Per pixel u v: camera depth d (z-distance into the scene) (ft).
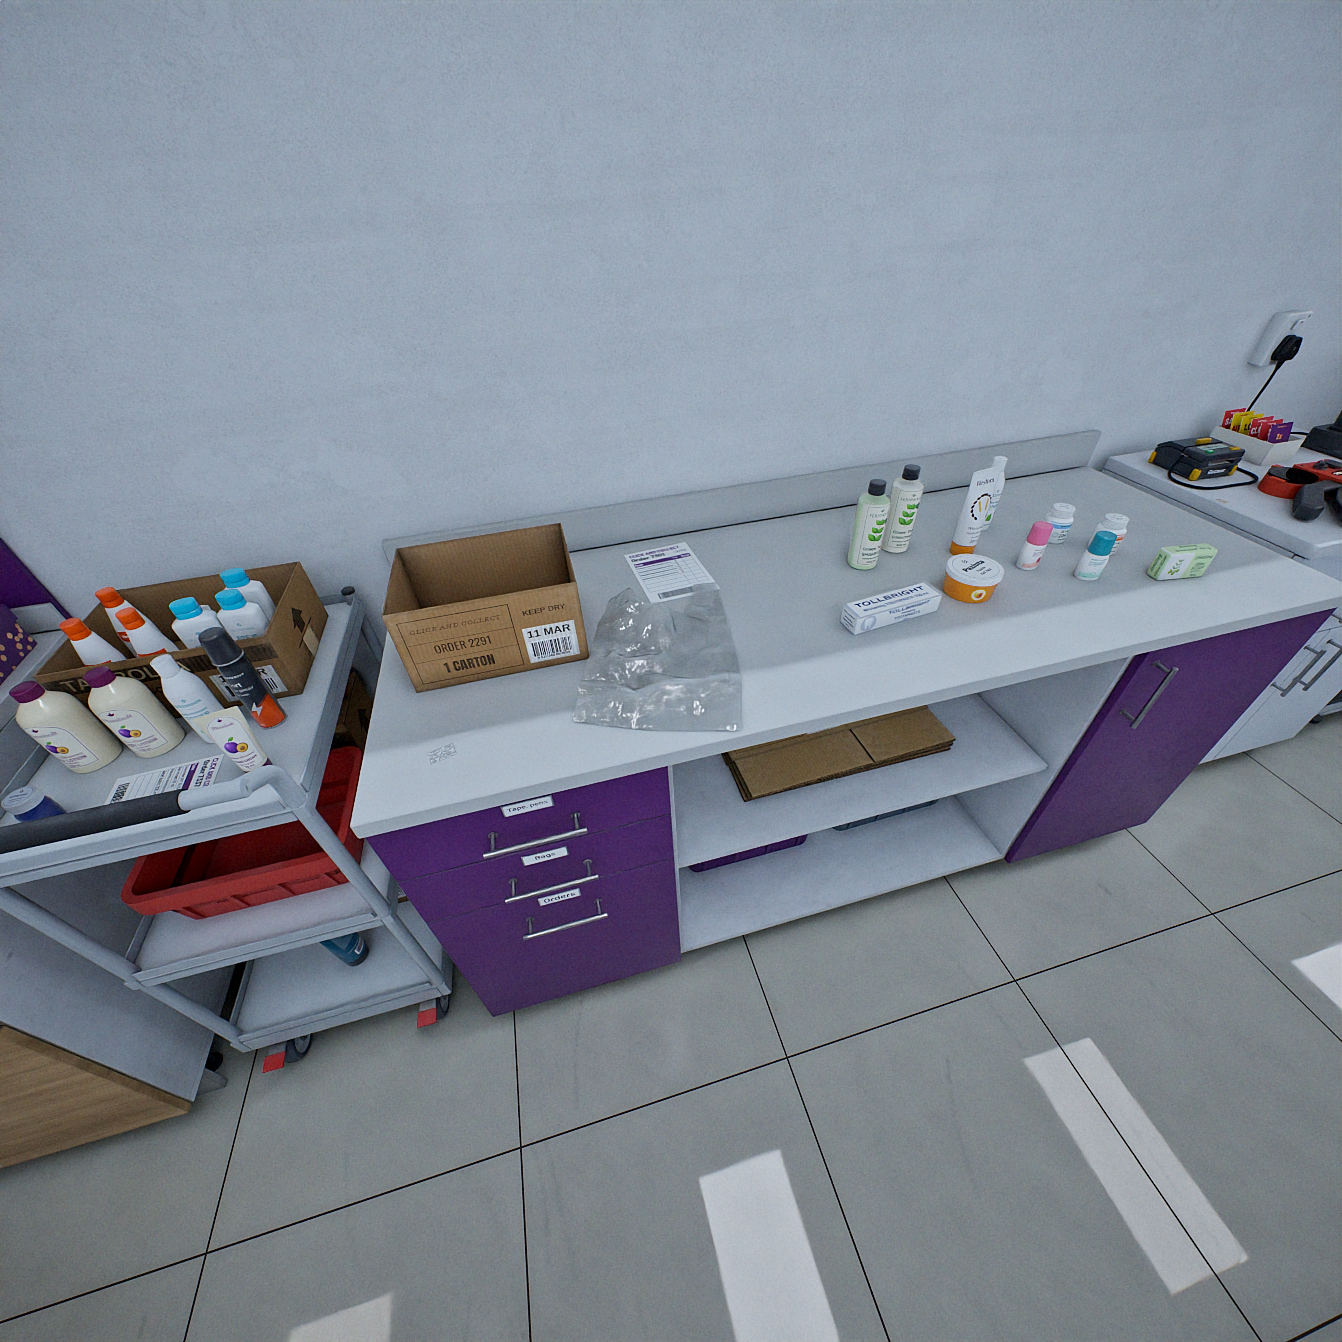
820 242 3.481
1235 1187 3.584
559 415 3.722
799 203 3.327
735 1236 3.517
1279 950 4.623
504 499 3.977
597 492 4.119
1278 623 3.537
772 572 3.936
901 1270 3.379
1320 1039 4.153
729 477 4.312
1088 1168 3.682
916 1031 4.304
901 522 3.899
